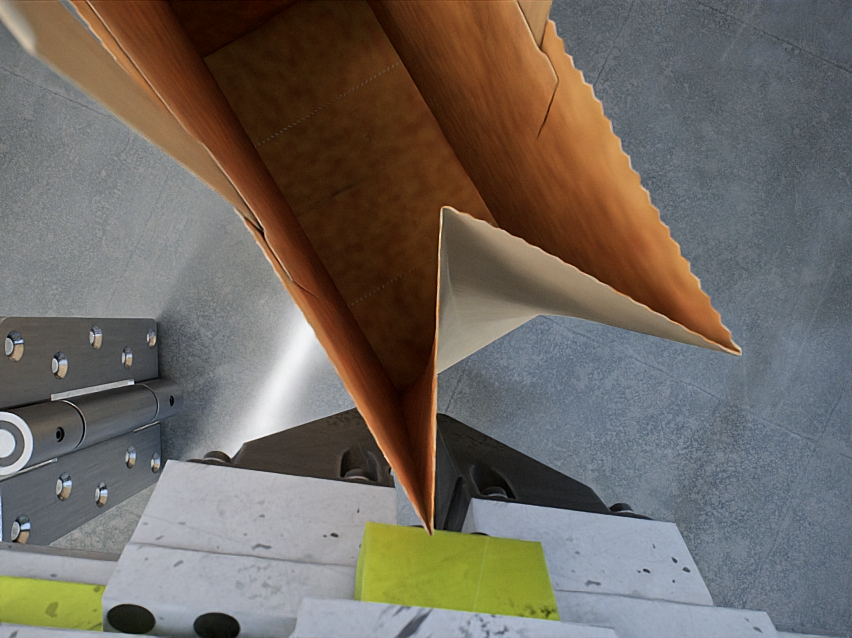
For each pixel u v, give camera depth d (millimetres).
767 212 373
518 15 109
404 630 87
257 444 140
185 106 136
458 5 154
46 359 265
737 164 373
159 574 98
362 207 373
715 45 373
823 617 373
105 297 375
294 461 134
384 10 300
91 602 102
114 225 375
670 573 121
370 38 373
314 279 185
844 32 373
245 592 98
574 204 145
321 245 373
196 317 374
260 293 374
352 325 266
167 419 374
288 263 121
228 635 98
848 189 373
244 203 107
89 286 375
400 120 374
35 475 255
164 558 101
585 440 374
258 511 114
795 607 373
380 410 138
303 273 142
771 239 373
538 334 374
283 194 373
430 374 151
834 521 373
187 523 109
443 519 151
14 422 234
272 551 107
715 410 373
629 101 374
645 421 374
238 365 374
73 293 375
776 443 373
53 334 270
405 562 96
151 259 374
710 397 373
